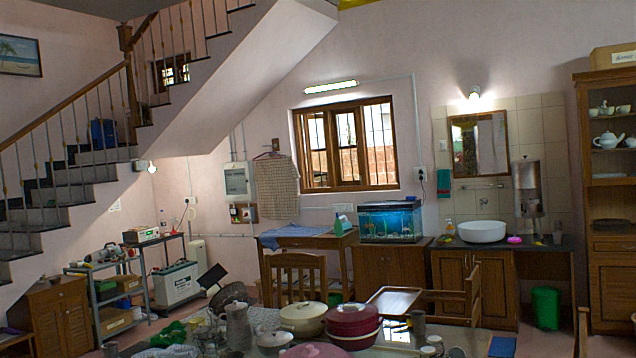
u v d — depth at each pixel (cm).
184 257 537.3
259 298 491.1
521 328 365.2
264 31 387.9
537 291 357.7
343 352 174.5
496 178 396.5
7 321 372.0
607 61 318.0
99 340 403.2
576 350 154.5
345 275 419.5
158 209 596.2
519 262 393.4
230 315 198.4
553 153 373.5
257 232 524.3
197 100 421.4
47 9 480.5
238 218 532.9
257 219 520.2
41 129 469.0
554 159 373.6
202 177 554.8
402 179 437.2
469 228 396.4
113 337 431.1
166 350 194.8
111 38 551.7
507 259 352.0
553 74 368.2
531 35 372.7
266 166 499.1
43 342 361.2
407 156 432.6
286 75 485.3
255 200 521.0
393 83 431.8
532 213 357.1
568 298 379.6
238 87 446.3
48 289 365.3
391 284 411.4
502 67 385.8
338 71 456.8
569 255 363.4
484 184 391.9
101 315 429.9
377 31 433.7
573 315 335.6
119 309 443.9
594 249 329.8
